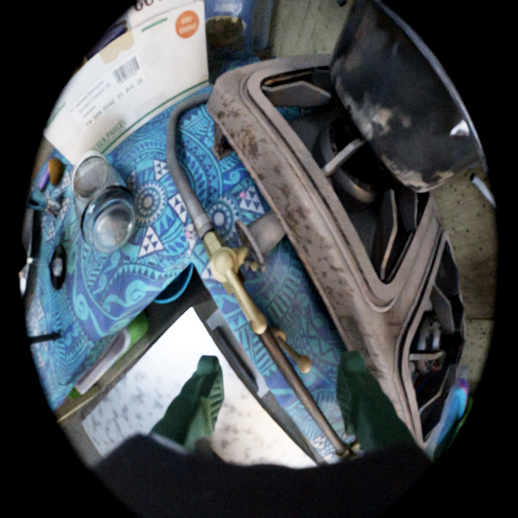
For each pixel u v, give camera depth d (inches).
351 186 6.68
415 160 3.42
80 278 7.16
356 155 8.16
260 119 5.13
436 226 6.71
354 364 3.32
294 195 5.30
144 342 33.02
